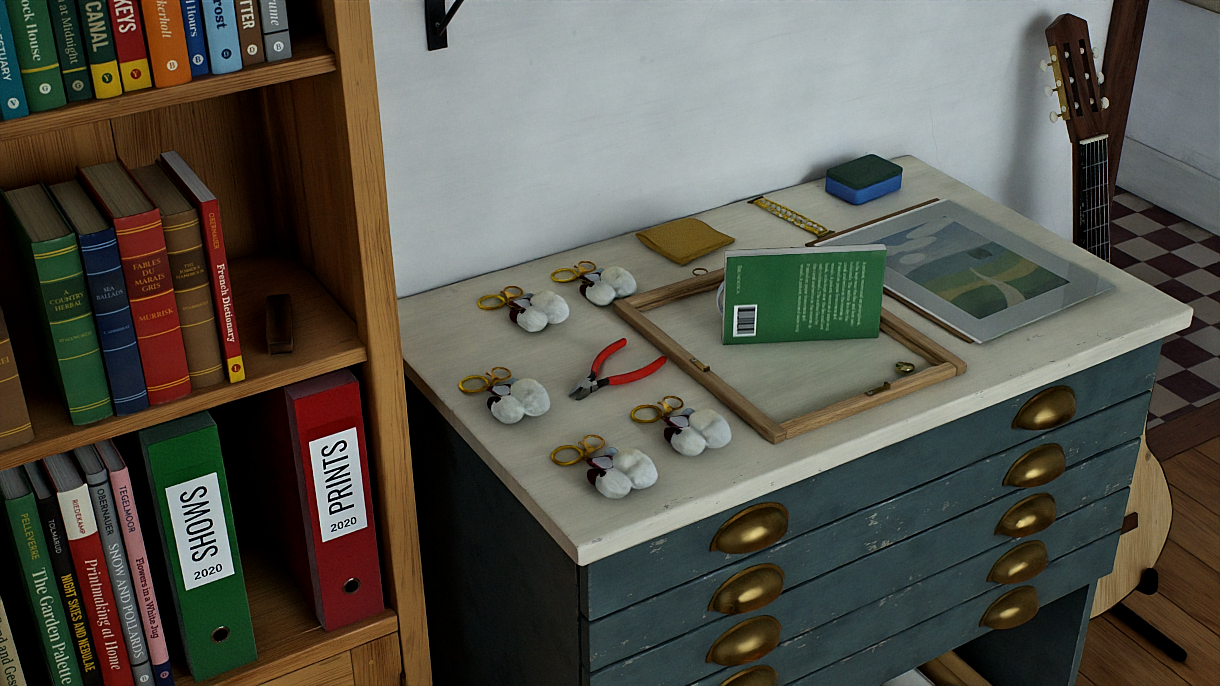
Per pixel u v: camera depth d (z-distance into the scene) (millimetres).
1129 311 1857
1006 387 1729
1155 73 3954
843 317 1788
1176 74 3896
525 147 1897
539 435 1640
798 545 1693
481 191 1892
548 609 1654
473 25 1779
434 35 1753
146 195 1415
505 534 1705
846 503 1704
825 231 2038
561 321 1833
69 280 1380
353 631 1732
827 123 2149
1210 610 2693
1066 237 2559
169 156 1496
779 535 1626
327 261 1655
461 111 1824
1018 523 1879
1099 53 2388
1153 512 2527
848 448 1628
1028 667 2291
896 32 2139
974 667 2411
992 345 1792
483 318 1851
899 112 2214
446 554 1911
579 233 2005
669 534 1571
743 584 1653
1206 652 2602
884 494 1734
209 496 1557
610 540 1498
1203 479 3022
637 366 1757
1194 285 3688
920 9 2143
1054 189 2484
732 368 1753
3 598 1780
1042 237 2023
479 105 1834
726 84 2020
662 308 1870
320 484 1626
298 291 1672
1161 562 2806
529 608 1705
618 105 1943
